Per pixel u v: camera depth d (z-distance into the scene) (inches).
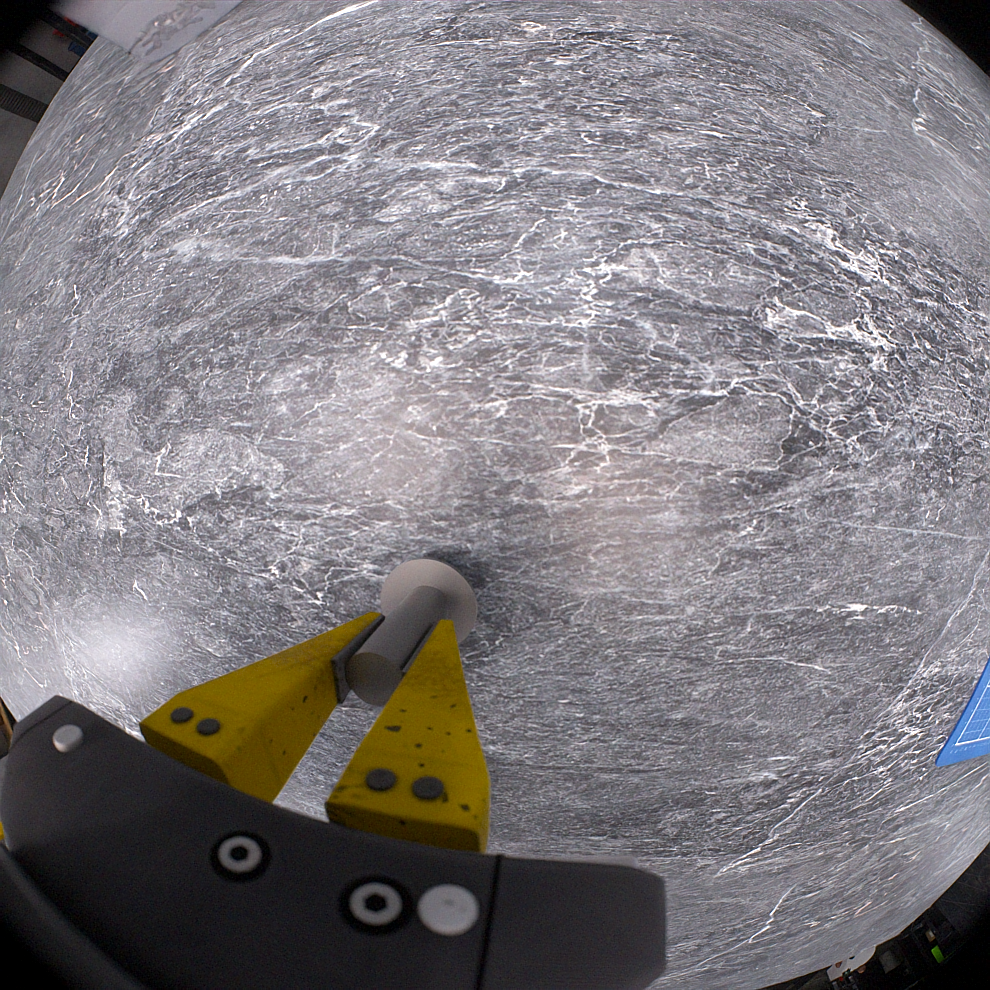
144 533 6.83
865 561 5.20
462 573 5.47
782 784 5.79
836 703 5.49
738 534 5.47
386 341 5.79
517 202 5.32
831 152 4.31
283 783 2.40
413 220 5.53
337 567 6.27
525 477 5.77
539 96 4.99
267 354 6.04
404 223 5.55
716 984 7.07
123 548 7.00
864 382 4.90
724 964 6.79
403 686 3.03
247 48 5.32
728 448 5.37
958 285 4.13
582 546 5.78
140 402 6.52
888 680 5.28
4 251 7.32
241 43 5.30
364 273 5.71
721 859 6.15
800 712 5.60
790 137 4.43
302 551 6.32
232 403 6.21
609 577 5.78
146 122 5.87
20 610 8.61
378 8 4.90
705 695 5.79
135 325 6.38
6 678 10.25
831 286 4.79
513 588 5.96
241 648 6.76
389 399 5.88
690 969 6.93
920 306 4.46
